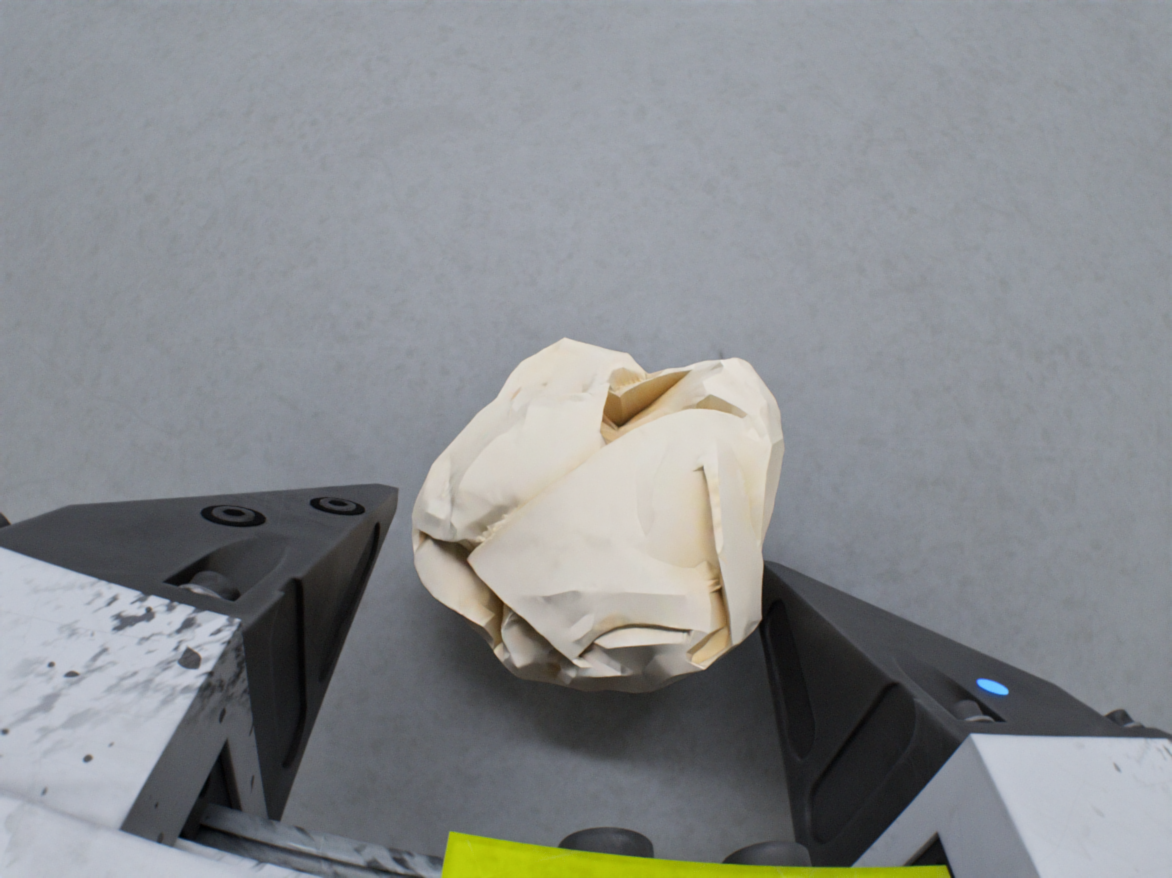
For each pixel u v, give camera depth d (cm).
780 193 15.7
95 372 15.9
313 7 18.3
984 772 5.2
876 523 13.8
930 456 14.0
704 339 15.0
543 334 15.2
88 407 15.6
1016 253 15.0
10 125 18.5
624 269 15.5
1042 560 13.3
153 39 18.7
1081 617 13.0
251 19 18.4
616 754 13.1
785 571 11.5
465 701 13.5
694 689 13.3
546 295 15.4
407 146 16.7
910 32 16.8
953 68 16.4
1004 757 5.3
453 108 16.9
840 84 16.4
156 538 6.4
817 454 14.2
